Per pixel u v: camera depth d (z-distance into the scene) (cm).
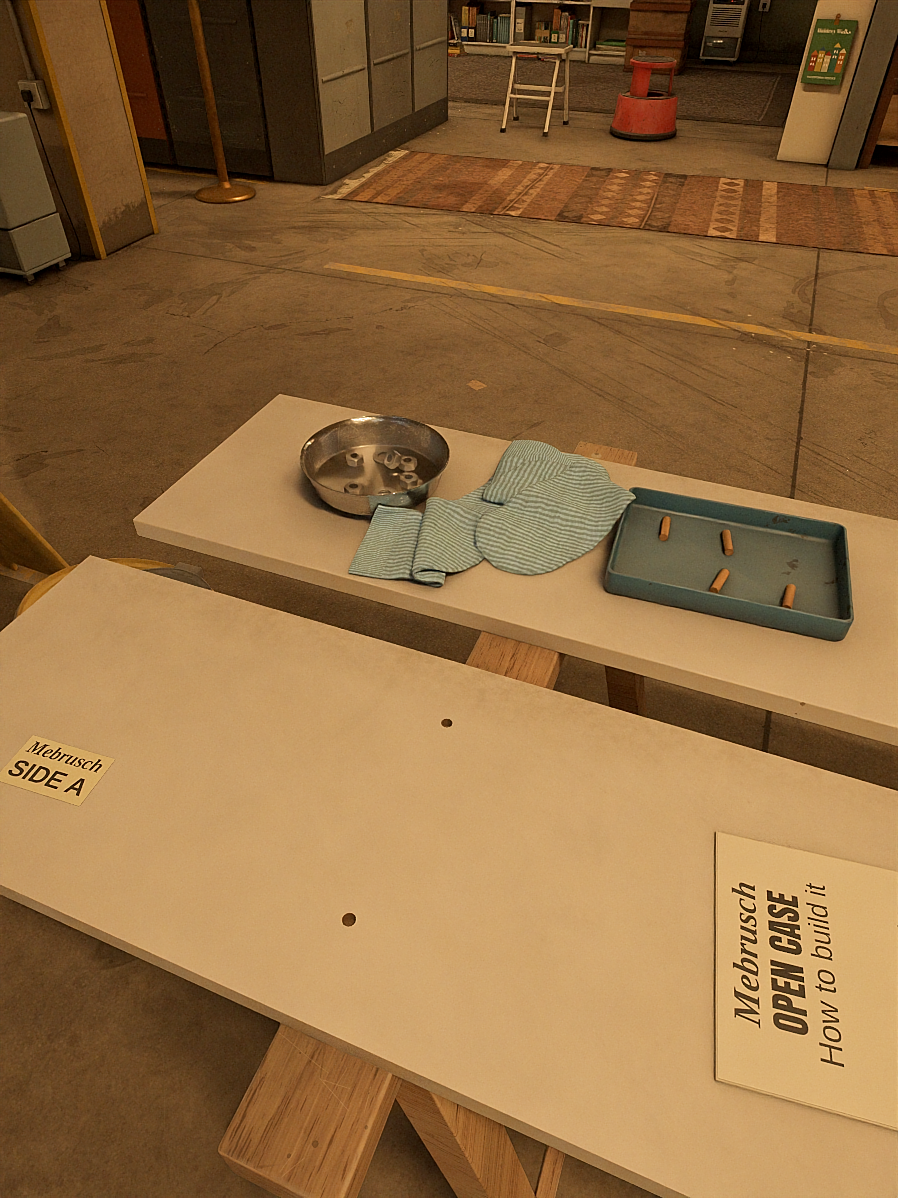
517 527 73.0
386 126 475.7
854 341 280.9
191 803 52.2
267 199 410.3
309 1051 42.8
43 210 311.7
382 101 464.4
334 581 70.4
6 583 180.7
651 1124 38.6
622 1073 40.3
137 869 48.6
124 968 115.9
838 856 49.4
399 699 59.0
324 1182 38.4
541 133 527.3
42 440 228.2
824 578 69.0
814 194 419.4
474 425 235.5
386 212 394.1
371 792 52.8
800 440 229.6
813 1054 40.7
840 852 49.6
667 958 44.6
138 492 208.4
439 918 46.3
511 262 340.7
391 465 79.4
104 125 325.3
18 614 134.1
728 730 149.5
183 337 281.7
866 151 455.0
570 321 293.5
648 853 49.5
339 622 171.4
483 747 55.7
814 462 220.7
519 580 69.3
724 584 68.4
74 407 242.9
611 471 82.5
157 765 54.4
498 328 288.5
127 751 55.3
